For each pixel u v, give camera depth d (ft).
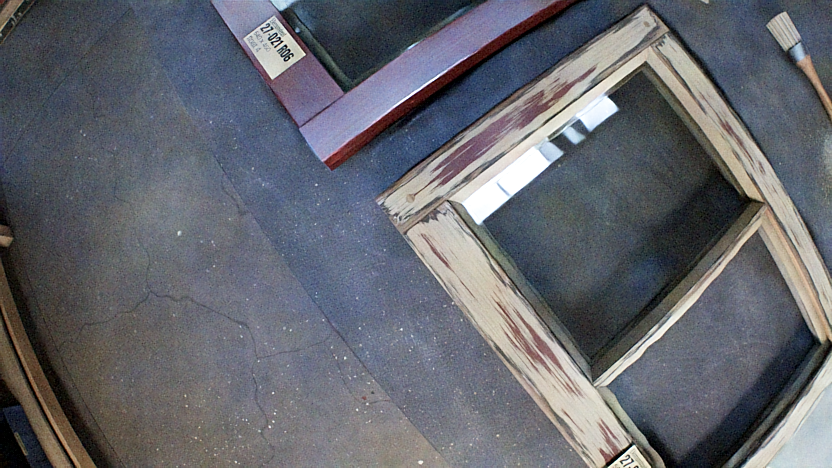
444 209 1.506
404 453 4.266
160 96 4.664
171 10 1.758
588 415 1.435
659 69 1.583
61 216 4.529
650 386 1.581
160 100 4.659
